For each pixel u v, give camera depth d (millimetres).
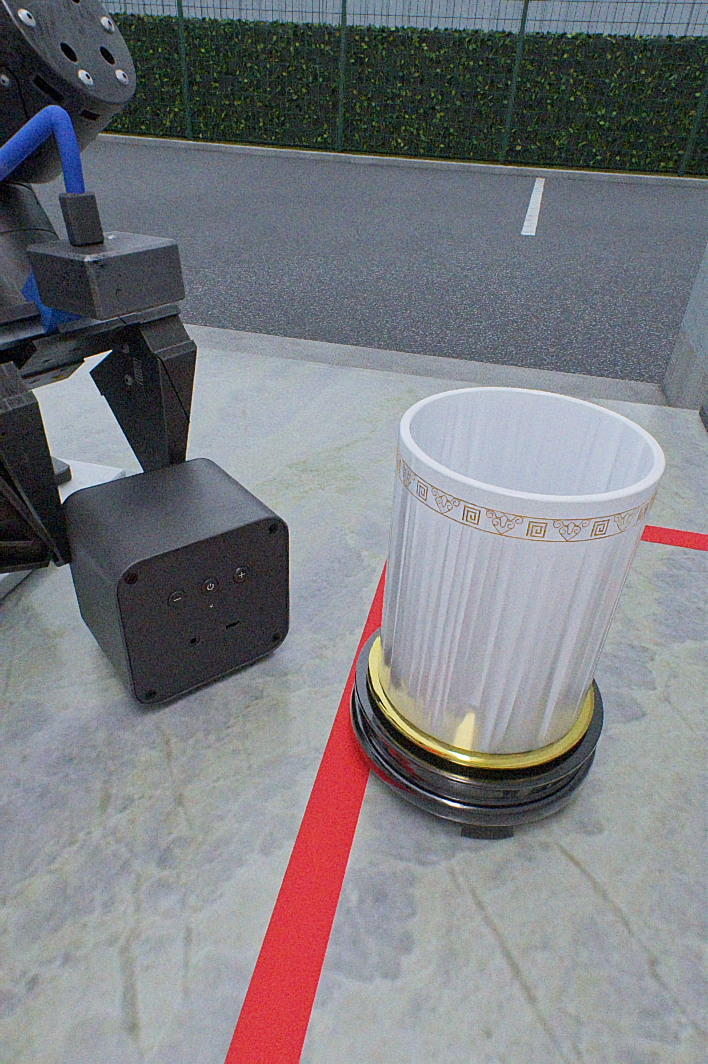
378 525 499
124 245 259
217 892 270
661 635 411
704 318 2401
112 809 298
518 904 271
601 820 305
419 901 270
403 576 260
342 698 357
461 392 283
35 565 283
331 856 284
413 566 252
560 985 248
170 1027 232
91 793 304
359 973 248
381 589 435
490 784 273
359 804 305
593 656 265
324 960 251
